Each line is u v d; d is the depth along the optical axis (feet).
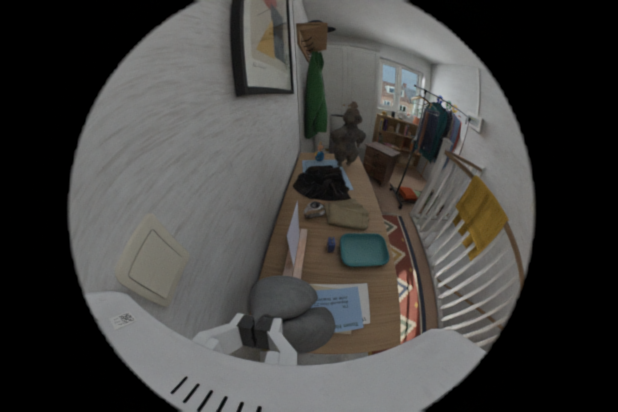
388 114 6.486
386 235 1.400
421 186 6.409
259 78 0.767
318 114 3.186
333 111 5.779
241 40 0.350
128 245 0.184
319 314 0.611
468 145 2.843
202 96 0.399
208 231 0.612
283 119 1.661
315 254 1.312
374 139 7.388
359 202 1.790
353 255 1.258
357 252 1.277
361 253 1.265
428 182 3.687
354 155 2.283
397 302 0.888
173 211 0.396
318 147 2.437
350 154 2.237
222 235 0.732
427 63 2.753
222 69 0.427
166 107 0.251
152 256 0.269
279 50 0.916
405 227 4.521
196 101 0.379
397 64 3.991
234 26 0.242
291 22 0.927
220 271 0.697
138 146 0.199
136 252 0.208
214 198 0.649
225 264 0.752
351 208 1.641
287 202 1.842
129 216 0.203
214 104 0.494
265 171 1.310
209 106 0.467
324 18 1.870
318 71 2.370
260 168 1.190
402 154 7.977
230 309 0.746
